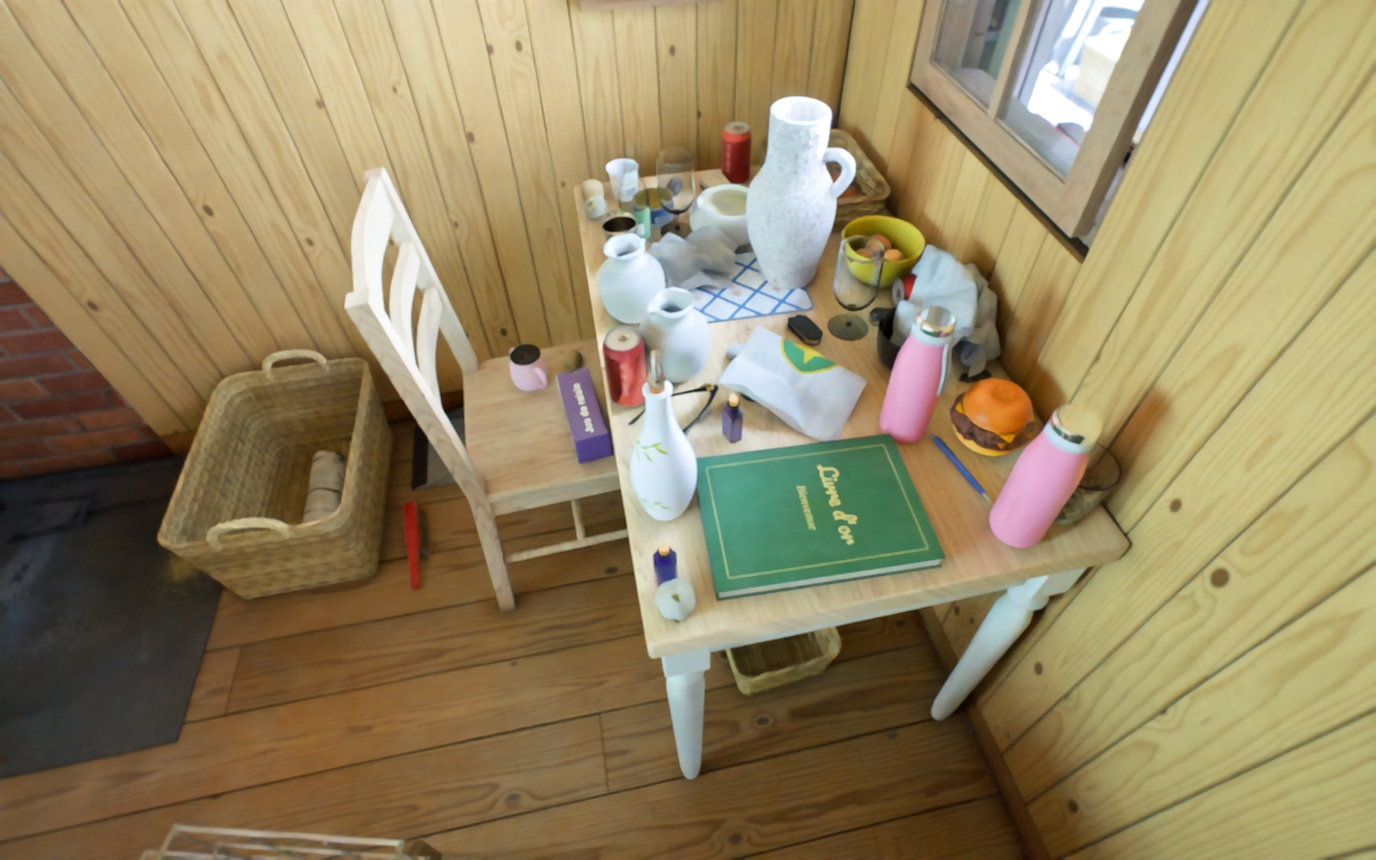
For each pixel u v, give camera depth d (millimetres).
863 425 1055
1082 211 909
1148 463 864
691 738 1185
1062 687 1119
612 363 1010
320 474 1885
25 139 1346
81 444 1908
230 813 1375
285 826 1359
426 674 1564
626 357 1001
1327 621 672
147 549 1787
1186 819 896
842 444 998
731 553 879
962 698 1367
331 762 1437
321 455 1931
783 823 1356
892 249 1314
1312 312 641
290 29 1302
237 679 1558
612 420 1066
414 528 1758
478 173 1581
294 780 1415
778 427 1053
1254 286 691
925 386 932
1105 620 990
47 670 1573
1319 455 655
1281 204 653
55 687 1546
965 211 1185
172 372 1797
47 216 1456
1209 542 792
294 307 1738
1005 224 1079
